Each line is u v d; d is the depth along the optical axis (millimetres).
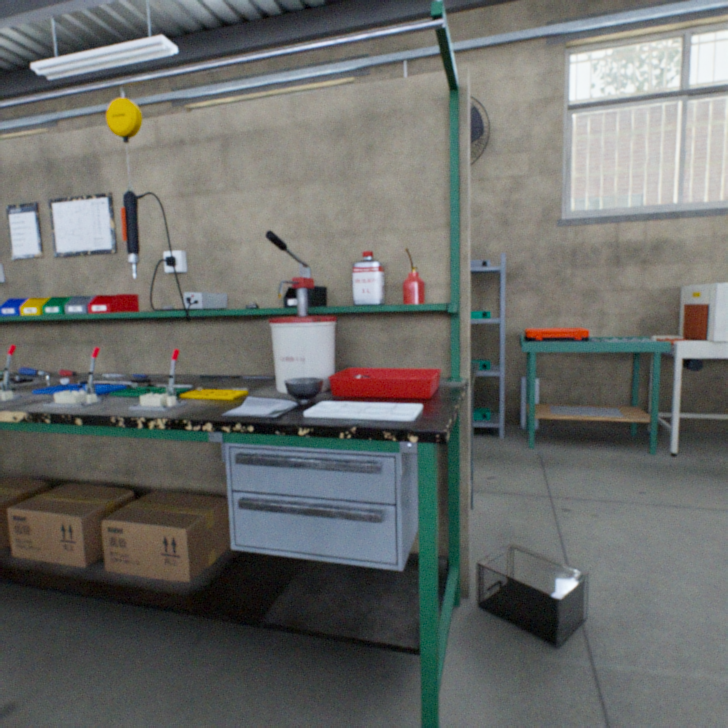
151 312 1892
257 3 4371
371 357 1843
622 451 3589
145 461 2199
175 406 1368
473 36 4152
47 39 4785
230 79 4800
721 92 3831
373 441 1133
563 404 4109
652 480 3004
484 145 4234
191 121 1930
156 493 2004
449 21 4189
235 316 1982
